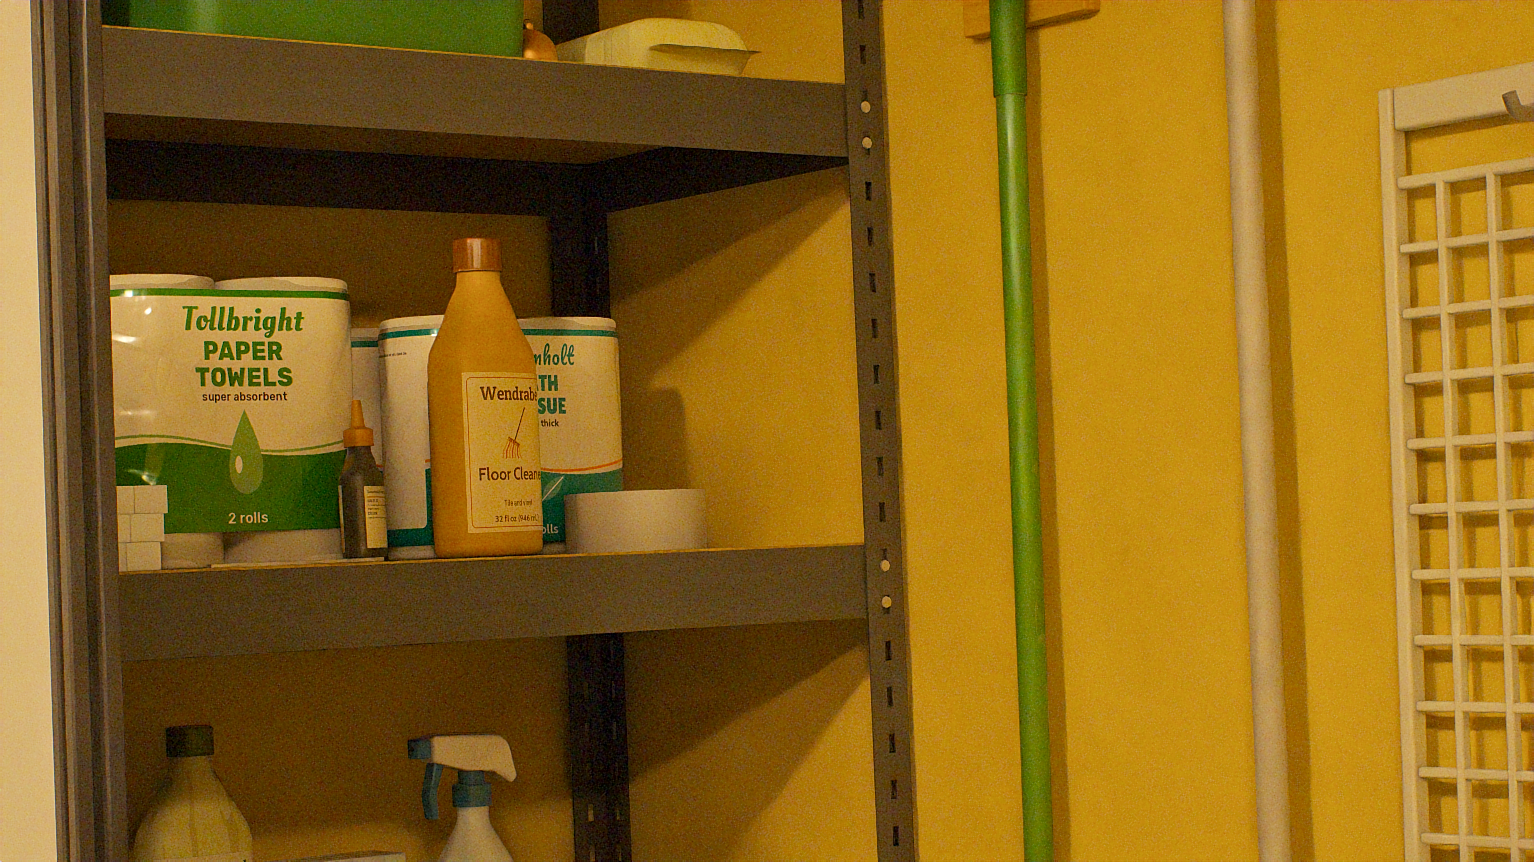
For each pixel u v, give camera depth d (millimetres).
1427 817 2052
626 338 2838
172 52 2130
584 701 2841
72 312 1632
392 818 2736
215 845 2489
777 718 2659
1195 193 2251
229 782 2639
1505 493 1993
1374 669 2117
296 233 2710
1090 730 2345
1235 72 2149
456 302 2367
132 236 2612
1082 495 2350
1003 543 2423
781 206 2649
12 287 1644
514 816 2815
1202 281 2246
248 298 2330
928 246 2493
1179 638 2268
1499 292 2000
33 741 1636
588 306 2866
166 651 2101
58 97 1634
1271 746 2127
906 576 2518
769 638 2667
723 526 2720
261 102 2170
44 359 1645
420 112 2251
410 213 2784
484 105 2286
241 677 2652
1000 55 2350
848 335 2576
